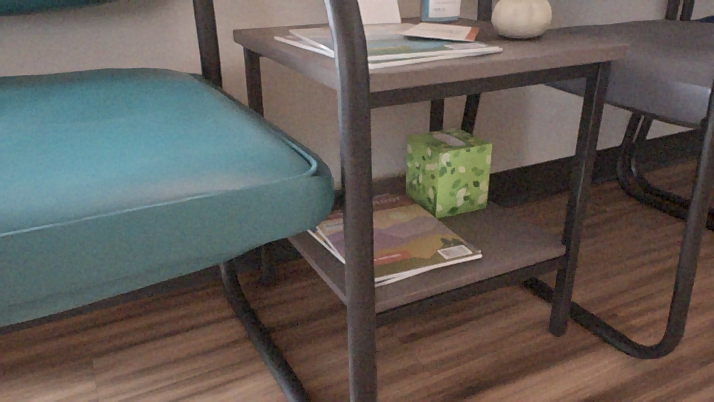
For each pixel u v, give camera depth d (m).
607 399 0.874
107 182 0.453
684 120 0.830
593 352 0.973
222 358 0.963
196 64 1.029
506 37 0.878
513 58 0.727
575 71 0.807
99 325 1.051
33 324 1.049
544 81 0.786
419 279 0.854
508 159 1.471
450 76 0.691
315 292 1.143
